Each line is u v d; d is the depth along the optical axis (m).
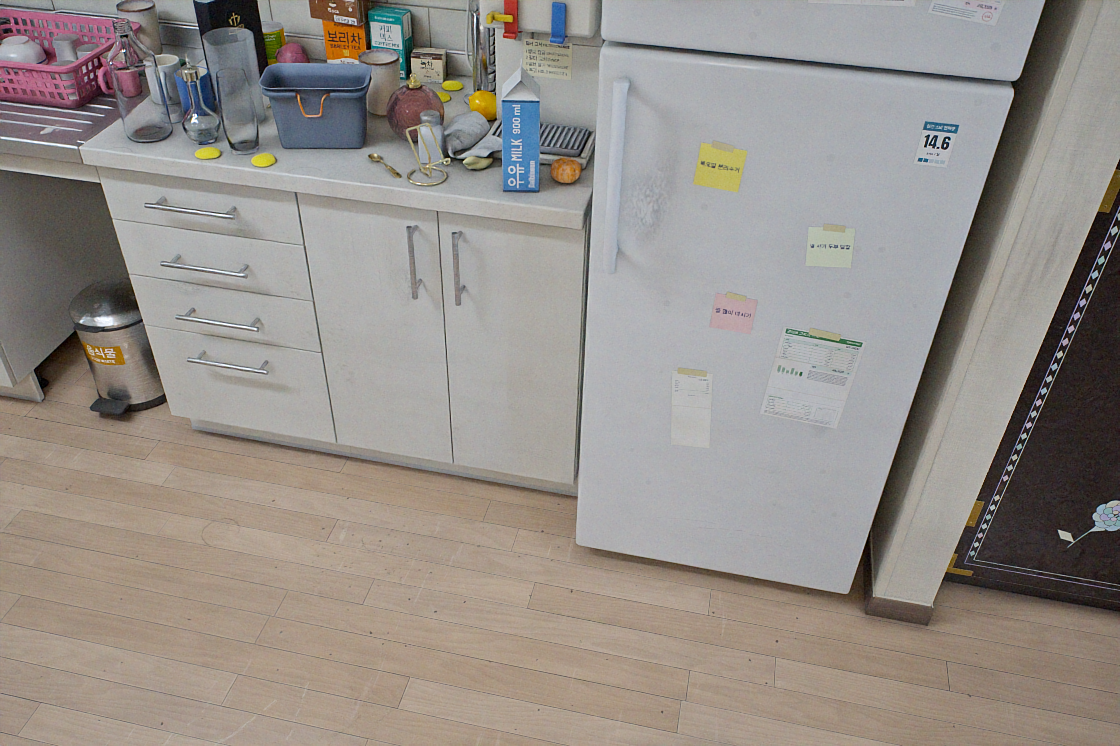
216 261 2.094
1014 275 1.568
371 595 2.136
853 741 1.886
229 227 2.029
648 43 1.469
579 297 1.944
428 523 2.308
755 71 1.457
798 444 1.883
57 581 2.145
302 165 1.906
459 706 1.925
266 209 1.980
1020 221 1.509
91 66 2.104
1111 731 1.917
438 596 2.138
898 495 2.009
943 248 1.566
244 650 2.016
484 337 2.061
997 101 1.408
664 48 1.490
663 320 1.773
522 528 2.302
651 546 2.153
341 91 1.871
